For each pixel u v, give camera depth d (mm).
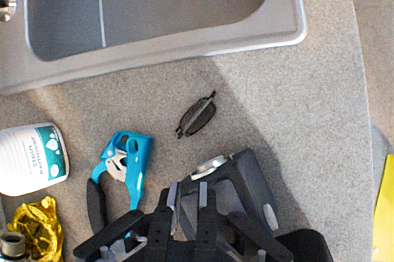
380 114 1193
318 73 404
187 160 458
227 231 223
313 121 412
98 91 484
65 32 609
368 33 1174
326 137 409
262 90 424
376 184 1219
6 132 403
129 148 456
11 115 534
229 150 443
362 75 390
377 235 1220
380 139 1201
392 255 1208
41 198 532
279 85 418
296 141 419
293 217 429
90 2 692
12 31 517
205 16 668
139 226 223
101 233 206
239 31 422
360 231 407
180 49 443
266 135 429
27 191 419
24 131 430
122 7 713
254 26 417
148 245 189
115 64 468
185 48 441
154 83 460
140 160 452
